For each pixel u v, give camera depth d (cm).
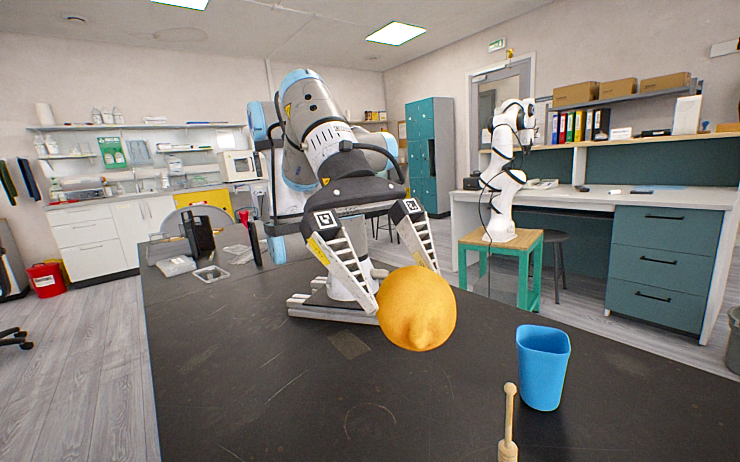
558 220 257.0
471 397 46.1
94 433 139.8
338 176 32.7
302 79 37.4
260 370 56.5
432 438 40.1
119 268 341.9
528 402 43.1
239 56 439.3
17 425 148.6
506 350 55.8
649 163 204.4
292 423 44.4
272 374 55.1
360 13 343.5
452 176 505.8
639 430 38.7
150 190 398.2
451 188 508.6
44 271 306.8
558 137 352.6
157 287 102.6
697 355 153.6
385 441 40.3
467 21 392.6
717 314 180.8
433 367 53.1
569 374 48.8
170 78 394.9
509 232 178.0
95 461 125.8
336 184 31.9
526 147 216.2
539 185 232.0
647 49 303.1
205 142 428.2
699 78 280.9
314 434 42.3
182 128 410.2
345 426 43.1
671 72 293.8
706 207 145.4
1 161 308.7
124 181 381.1
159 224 358.6
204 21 329.0
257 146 59.8
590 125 322.1
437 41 455.8
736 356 138.9
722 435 37.1
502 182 175.5
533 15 373.4
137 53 372.0
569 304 211.0
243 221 186.9
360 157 34.2
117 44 360.2
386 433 41.4
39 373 188.0
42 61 326.7
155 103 389.2
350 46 443.6
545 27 366.4
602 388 45.5
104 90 359.0
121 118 362.7
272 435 42.7
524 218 279.4
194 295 93.2
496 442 38.8
